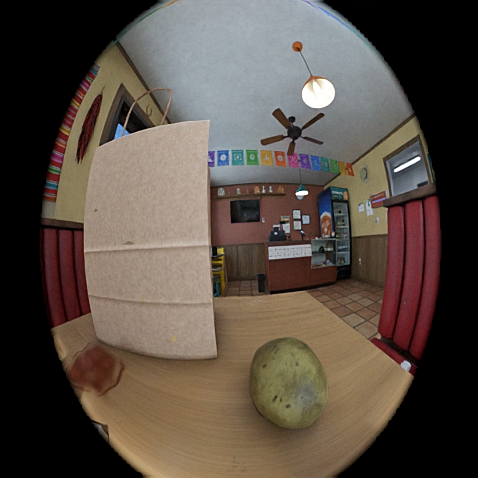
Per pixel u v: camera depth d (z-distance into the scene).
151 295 0.177
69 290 0.308
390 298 0.376
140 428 0.058
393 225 0.390
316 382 0.074
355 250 2.926
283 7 0.357
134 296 0.171
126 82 0.639
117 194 0.160
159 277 0.180
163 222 0.180
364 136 1.664
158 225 0.179
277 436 0.075
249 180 4.385
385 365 0.080
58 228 0.262
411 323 0.199
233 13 0.472
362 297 1.886
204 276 0.194
